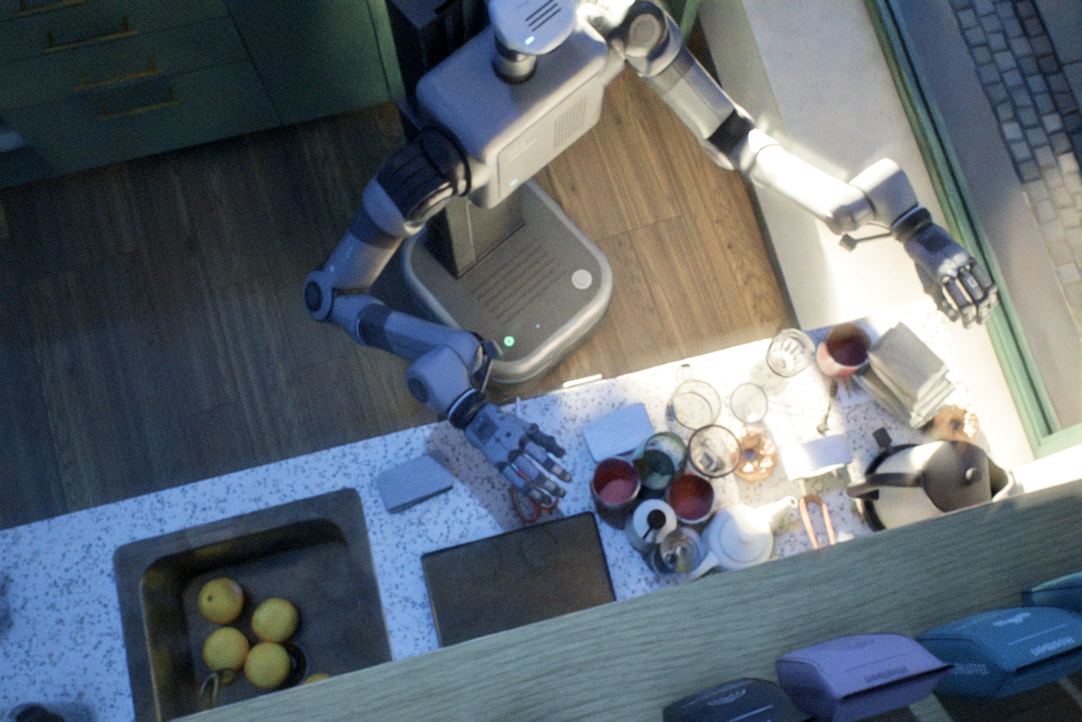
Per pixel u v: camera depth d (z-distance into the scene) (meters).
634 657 0.971
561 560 1.780
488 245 2.598
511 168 1.737
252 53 2.534
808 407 1.856
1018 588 0.992
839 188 1.638
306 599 1.924
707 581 0.990
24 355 2.806
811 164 2.470
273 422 2.769
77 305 2.844
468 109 1.626
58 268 2.870
